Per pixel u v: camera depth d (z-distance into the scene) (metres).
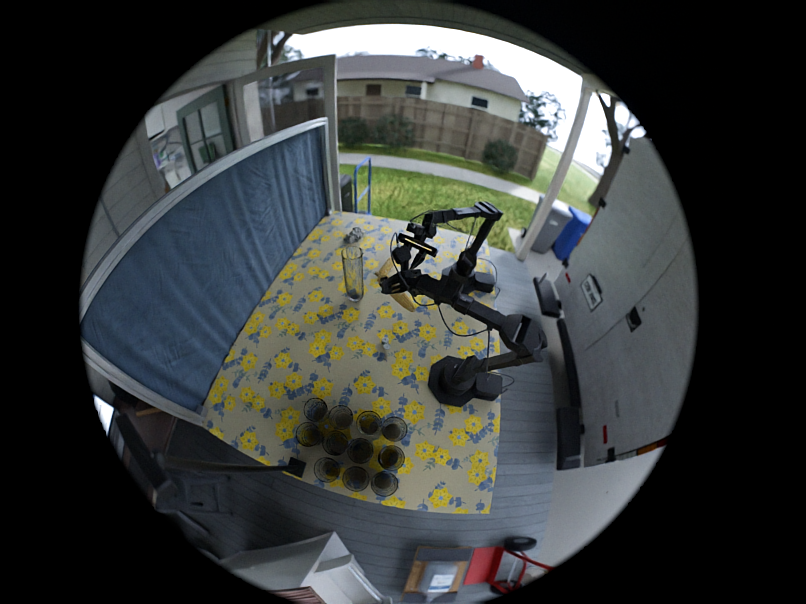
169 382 0.509
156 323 0.451
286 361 0.845
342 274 1.159
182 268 0.534
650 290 0.781
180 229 0.484
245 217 0.776
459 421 0.742
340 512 1.053
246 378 0.778
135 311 0.365
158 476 0.092
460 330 0.989
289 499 1.060
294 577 0.363
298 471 0.587
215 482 0.905
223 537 0.710
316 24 0.875
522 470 1.228
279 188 0.946
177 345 0.549
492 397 0.791
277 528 0.898
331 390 0.791
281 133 0.735
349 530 0.973
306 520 0.981
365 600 0.372
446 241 1.401
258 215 0.858
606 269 1.272
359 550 0.877
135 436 0.107
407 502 0.559
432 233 0.748
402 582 0.703
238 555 0.590
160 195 0.840
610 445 0.808
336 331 0.949
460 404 0.773
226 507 0.897
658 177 0.541
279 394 0.759
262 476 1.128
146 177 0.670
